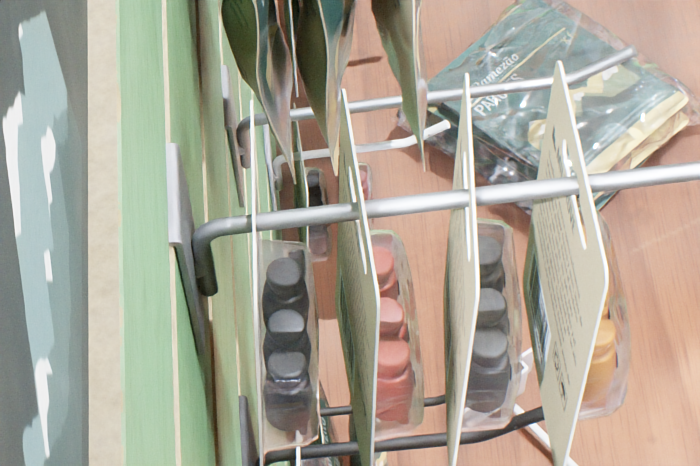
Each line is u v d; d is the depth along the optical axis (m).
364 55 1.311
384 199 0.484
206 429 0.520
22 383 0.282
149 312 0.405
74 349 0.336
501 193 0.477
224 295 0.642
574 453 1.123
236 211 0.757
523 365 1.126
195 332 0.506
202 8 0.667
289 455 0.674
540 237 0.531
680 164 0.470
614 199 1.213
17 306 0.283
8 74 0.295
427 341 1.181
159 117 0.469
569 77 0.735
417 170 1.252
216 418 0.559
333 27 0.585
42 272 0.309
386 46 0.617
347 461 1.146
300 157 1.112
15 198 0.290
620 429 1.126
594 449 1.122
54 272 0.322
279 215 0.488
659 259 1.184
